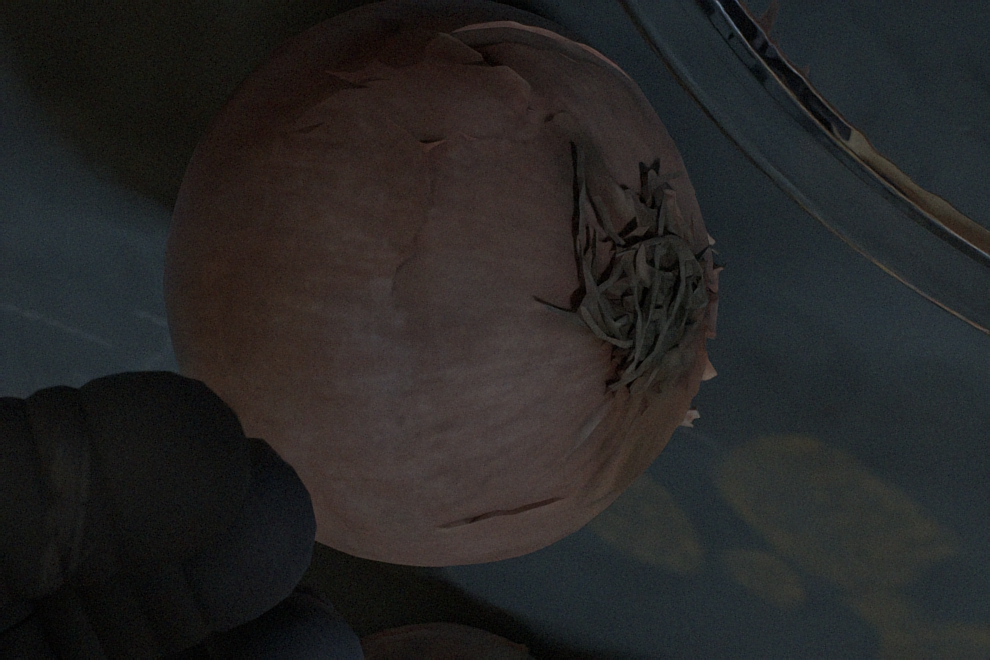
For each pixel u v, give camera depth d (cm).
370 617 37.2
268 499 12.1
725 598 31.5
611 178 20.5
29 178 31.9
